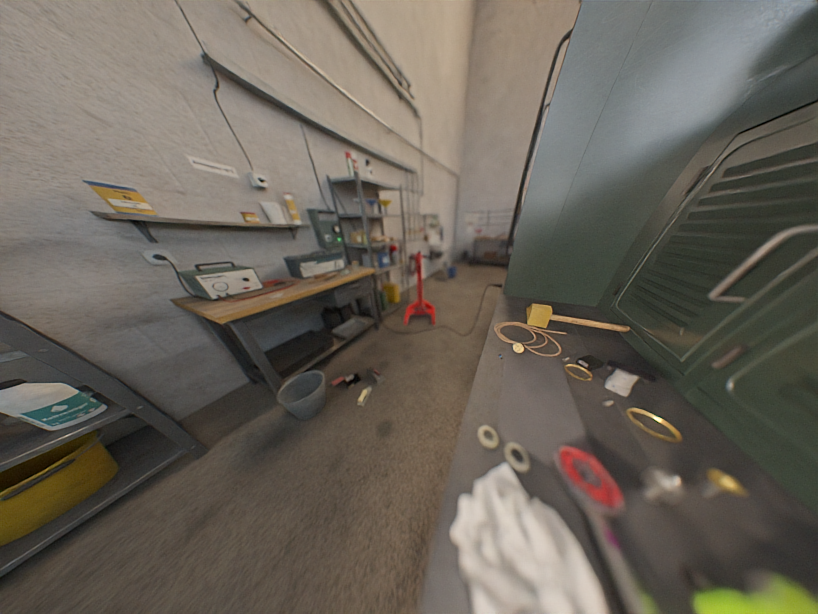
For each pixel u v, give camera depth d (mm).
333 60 1934
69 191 1067
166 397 1385
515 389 558
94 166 1097
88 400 968
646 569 317
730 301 506
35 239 1038
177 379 1398
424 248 4341
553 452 418
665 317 643
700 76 726
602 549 309
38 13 1036
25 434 948
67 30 1068
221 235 1413
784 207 498
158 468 1123
